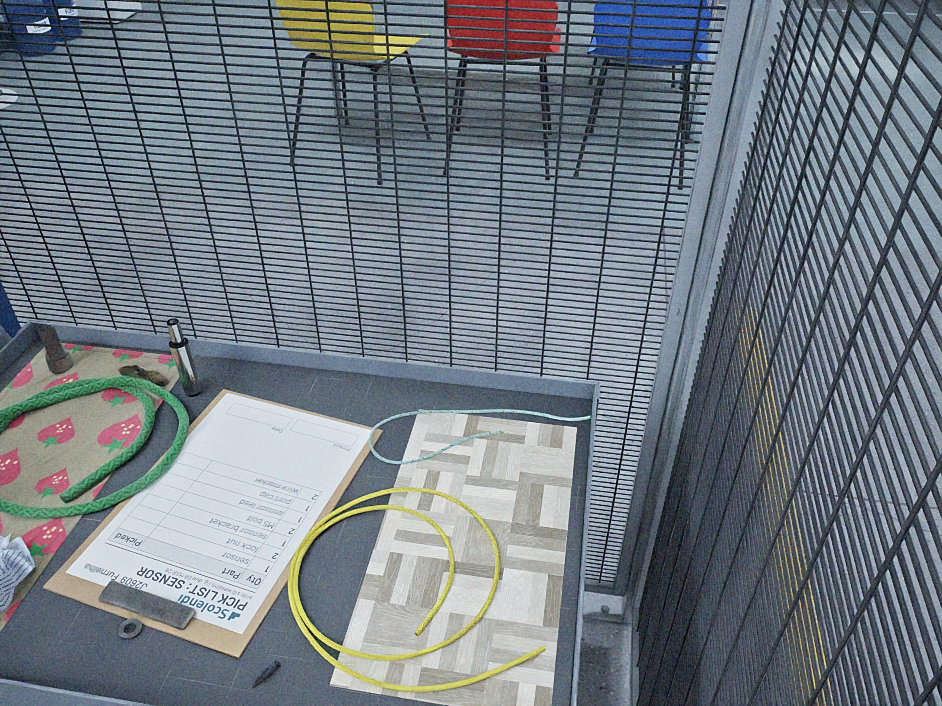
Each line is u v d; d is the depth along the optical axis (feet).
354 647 2.464
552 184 3.603
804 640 1.856
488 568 2.695
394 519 2.860
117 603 2.554
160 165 11.140
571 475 3.028
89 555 2.724
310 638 2.472
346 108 3.543
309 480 2.994
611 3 3.085
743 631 2.432
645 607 4.843
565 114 3.389
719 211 3.442
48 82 13.696
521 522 2.850
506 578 2.663
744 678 2.357
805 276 2.166
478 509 2.897
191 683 2.375
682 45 9.629
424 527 2.831
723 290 3.378
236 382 3.457
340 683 2.372
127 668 2.412
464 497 2.941
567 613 2.563
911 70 14.231
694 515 3.486
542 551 2.750
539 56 10.086
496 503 2.919
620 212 10.090
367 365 3.476
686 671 3.270
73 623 2.532
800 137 2.381
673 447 4.255
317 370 3.522
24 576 2.644
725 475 2.938
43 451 3.123
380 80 13.795
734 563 2.615
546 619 2.542
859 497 1.604
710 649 2.847
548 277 3.899
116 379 3.352
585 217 9.987
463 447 3.144
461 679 2.382
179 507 2.891
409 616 2.550
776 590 2.114
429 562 2.714
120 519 2.847
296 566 2.678
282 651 2.457
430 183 3.703
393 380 3.469
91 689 2.360
